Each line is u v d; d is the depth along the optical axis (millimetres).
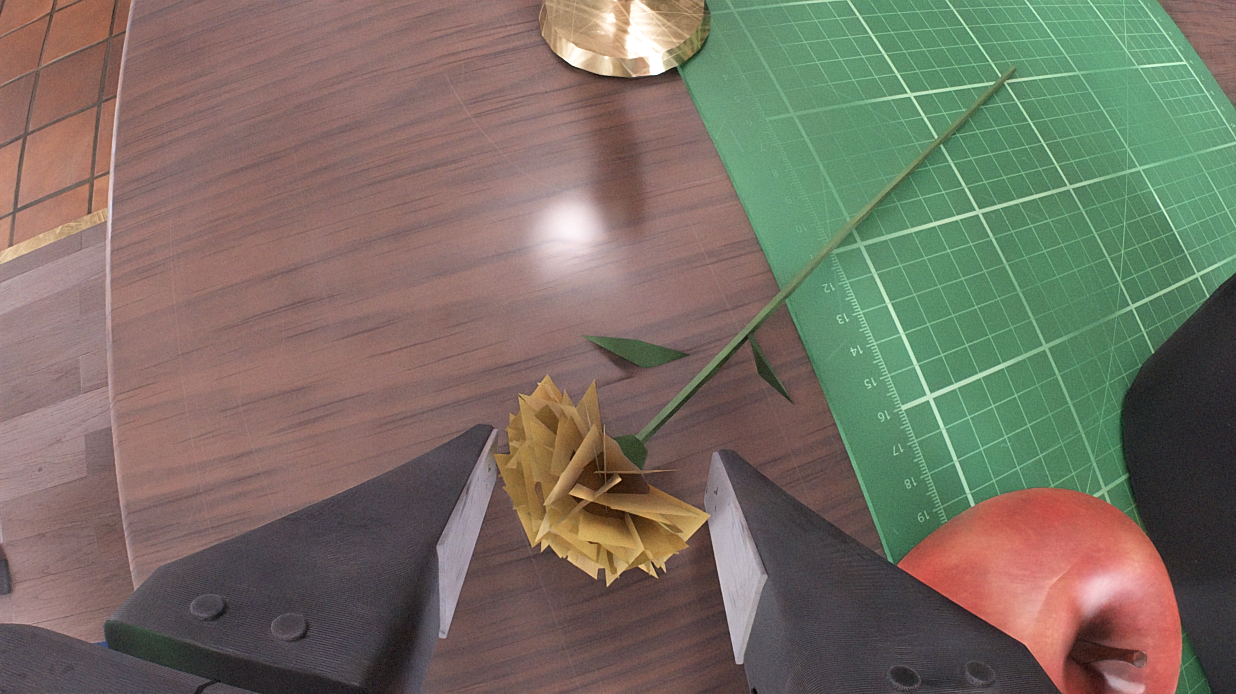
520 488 126
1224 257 205
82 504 789
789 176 192
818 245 184
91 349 871
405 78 195
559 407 123
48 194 956
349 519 90
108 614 742
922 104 209
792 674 74
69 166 979
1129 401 170
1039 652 94
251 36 198
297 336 164
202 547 142
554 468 117
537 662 143
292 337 164
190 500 146
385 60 197
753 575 96
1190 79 243
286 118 187
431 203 181
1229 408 126
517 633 145
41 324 873
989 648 74
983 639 76
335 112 189
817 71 208
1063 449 170
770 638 85
